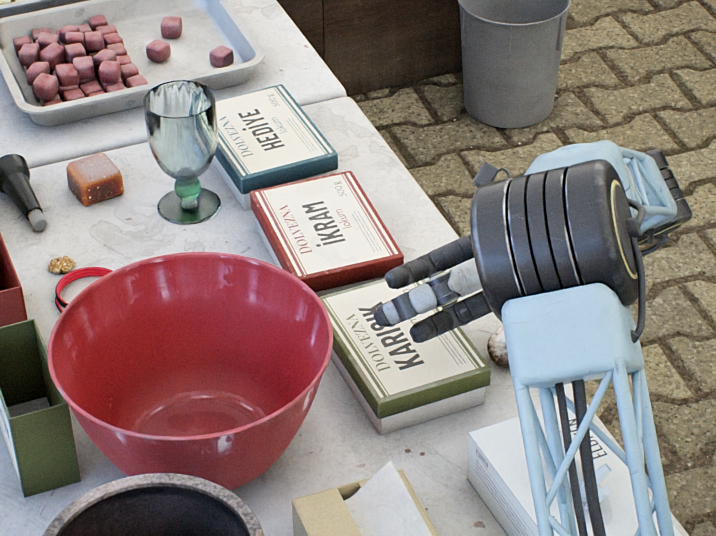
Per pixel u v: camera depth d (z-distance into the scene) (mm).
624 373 1199
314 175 2055
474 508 1638
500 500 1599
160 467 1556
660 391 2860
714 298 3062
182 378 1767
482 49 3422
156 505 1477
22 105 2174
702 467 2711
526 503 1554
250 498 1653
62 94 2238
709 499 2654
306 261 1877
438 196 3341
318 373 1578
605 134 3508
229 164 2039
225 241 1996
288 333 1720
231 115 2125
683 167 3406
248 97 2159
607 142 1387
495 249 1223
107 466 1692
